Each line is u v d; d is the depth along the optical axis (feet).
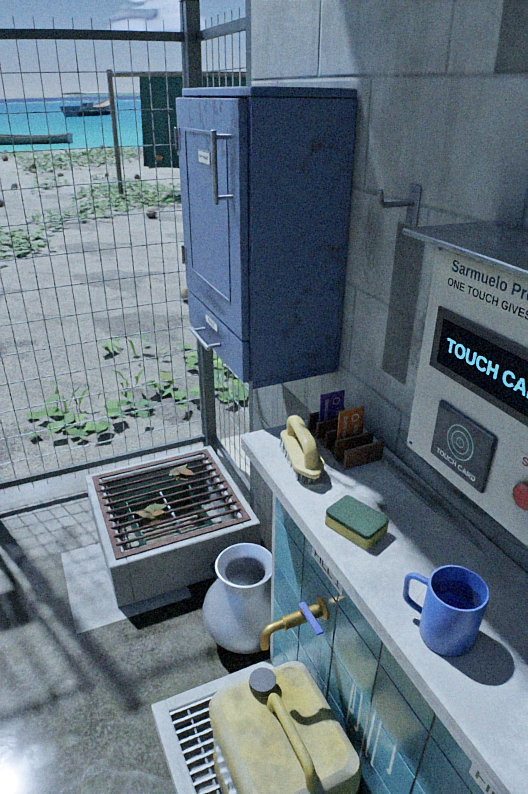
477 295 2.237
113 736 4.881
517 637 2.482
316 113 3.300
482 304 2.222
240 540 6.493
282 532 4.192
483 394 2.307
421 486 3.461
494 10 2.337
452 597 2.542
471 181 2.685
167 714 4.758
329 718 3.675
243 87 3.172
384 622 2.571
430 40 2.722
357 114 3.413
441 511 3.257
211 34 5.566
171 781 4.550
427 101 2.839
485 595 2.346
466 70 2.558
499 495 2.346
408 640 2.476
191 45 5.964
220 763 3.921
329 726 3.625
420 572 2.838
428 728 2.766
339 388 4.335
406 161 3.091
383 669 3.110
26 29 5.349
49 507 7.653
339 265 3.858
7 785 4.463
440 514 3.234
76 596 6.296
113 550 6.039
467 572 2.444
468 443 2.435
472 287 2.254
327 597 3.646
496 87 2.425
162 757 4.728
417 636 2.495
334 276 3.881
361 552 2.964
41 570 6.630
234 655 5.658
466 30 2.503
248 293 3.696
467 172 2.696
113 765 4.653
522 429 2.158
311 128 3.330
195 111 3.795
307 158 3.406
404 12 2.843
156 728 4.910
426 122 2.880
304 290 3.828
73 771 4.594
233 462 7.958
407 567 2.869
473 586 2.443
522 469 2.197
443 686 2.273
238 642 5.304
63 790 4.452
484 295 2.202
